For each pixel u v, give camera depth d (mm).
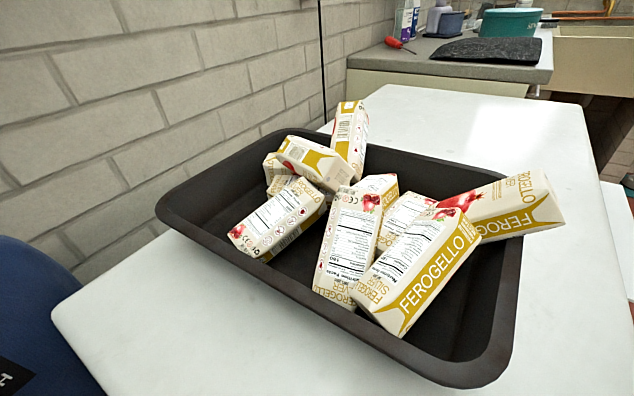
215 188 361
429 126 570
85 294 285
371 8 996
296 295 202
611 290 256
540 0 1631
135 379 218
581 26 1566
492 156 461
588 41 1305
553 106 619
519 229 215
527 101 653
